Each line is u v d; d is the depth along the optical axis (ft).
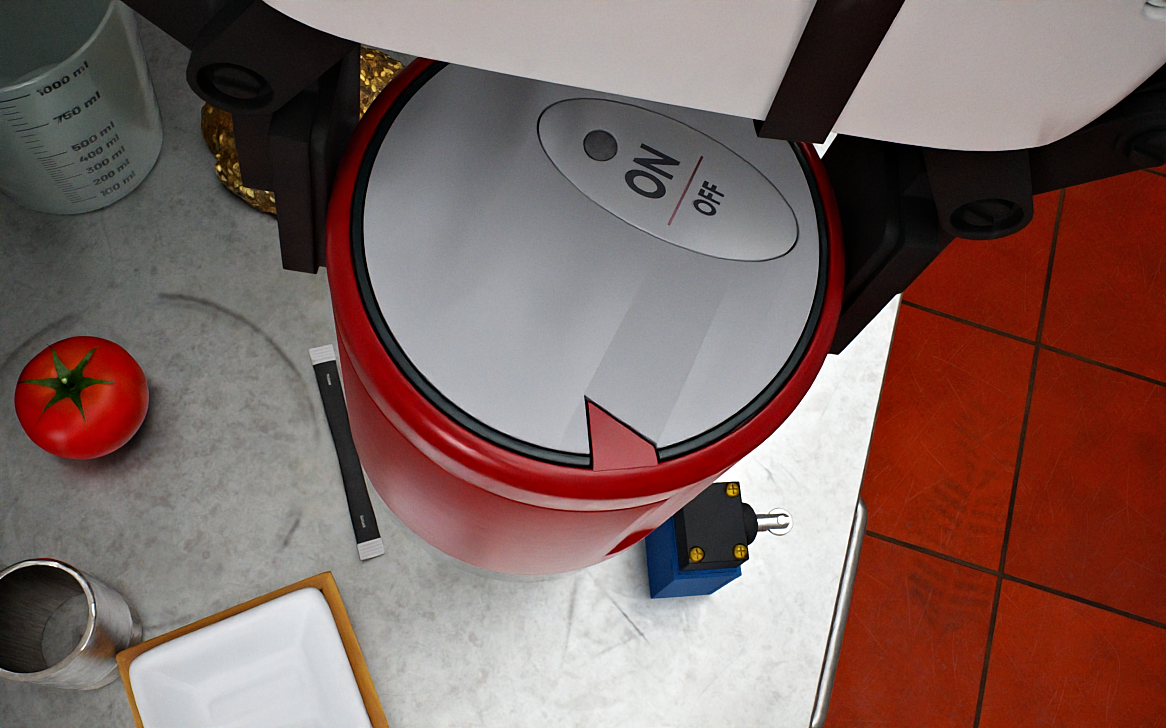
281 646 1.719
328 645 1.653
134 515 1.843
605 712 1.820
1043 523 4.991
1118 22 0.360
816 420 2.021
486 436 0.512
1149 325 5.370
